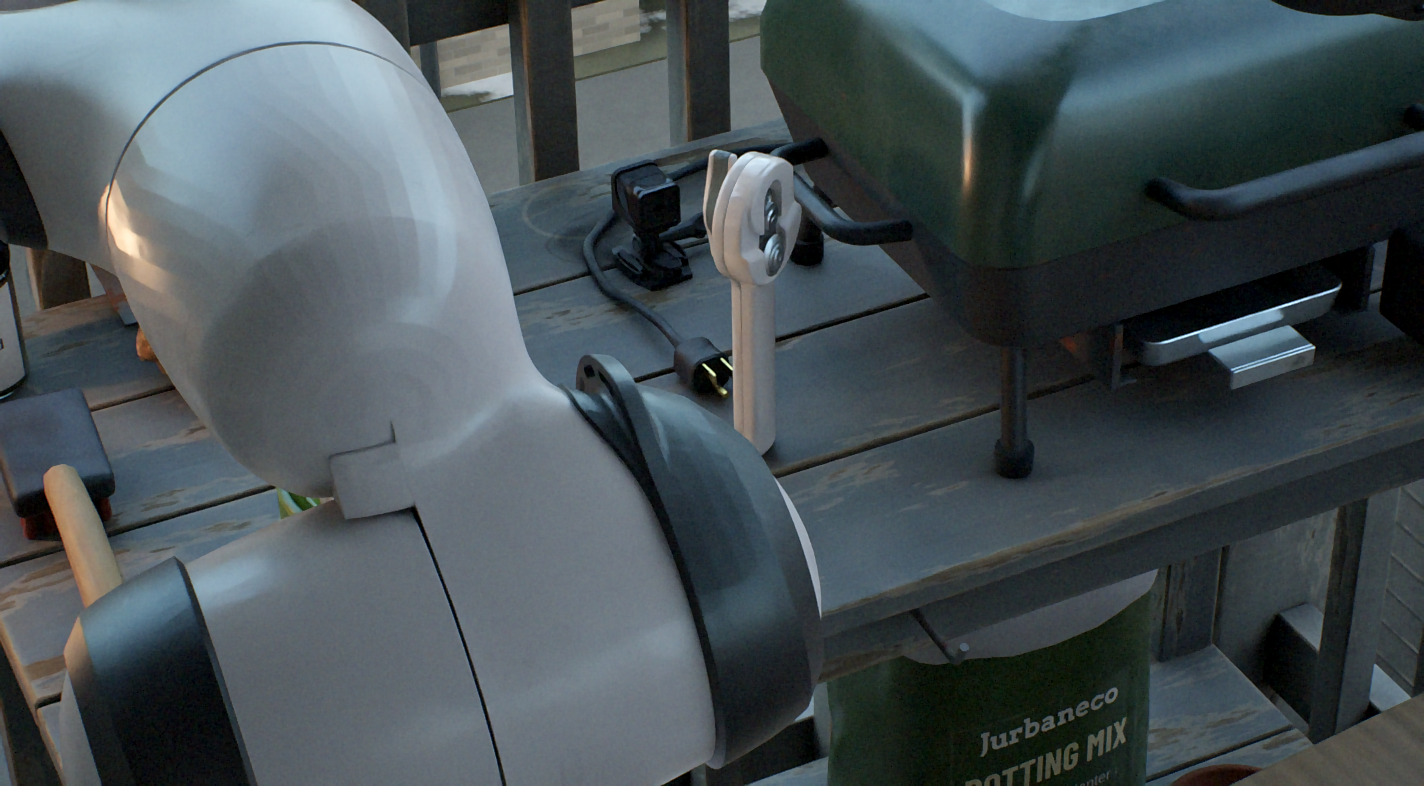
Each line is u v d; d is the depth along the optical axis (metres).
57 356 1.813
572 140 2.031
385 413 0.762
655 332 1.819
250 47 0.814
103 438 1.737
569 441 0.782
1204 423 1.723
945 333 1.810
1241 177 1.623
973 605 1.691
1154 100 1.578
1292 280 1.781
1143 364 1.783
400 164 0.780
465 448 0.777
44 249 0.894
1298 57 1.611
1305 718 2.619
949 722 2.131
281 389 0.755
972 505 1.660
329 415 0.759
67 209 0.861
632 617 0.764
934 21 1.612
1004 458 1.673
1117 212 1.594
